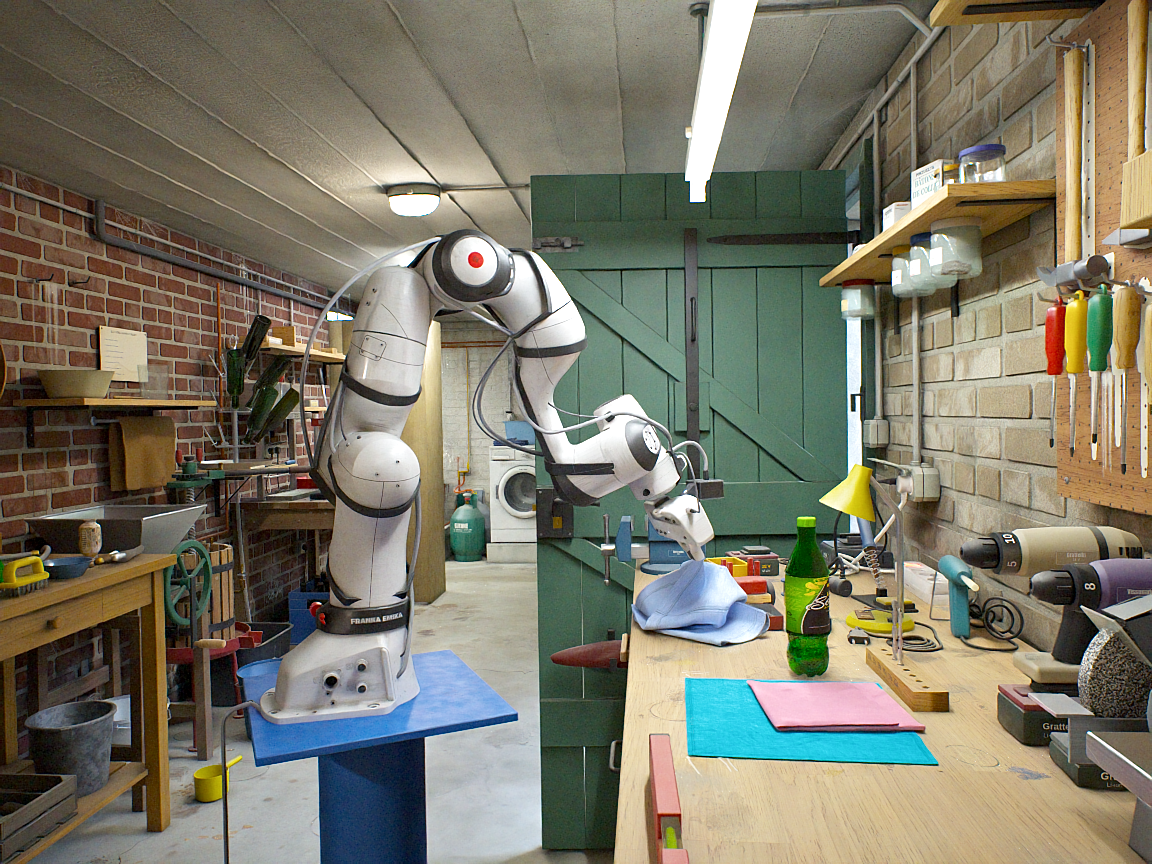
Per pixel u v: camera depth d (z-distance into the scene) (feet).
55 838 7.141
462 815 8.722
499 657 14.314
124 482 10.786
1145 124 3.169
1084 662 2.573
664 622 4.697
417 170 9.591
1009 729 3.223
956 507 5.581
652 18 5.975
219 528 13.533
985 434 5.059
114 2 5.591
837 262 7.697
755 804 2.694
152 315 11.757
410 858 3.888
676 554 6.505
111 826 8.611
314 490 14.850
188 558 10.649
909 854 2.379
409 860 3.883
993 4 3.711
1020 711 3.135
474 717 3.680
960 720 3.381
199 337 12.986
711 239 7.687
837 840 2.463
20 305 9.294
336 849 3.811
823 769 2.946
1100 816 2.579
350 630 3.801
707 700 3.643
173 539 9.782
